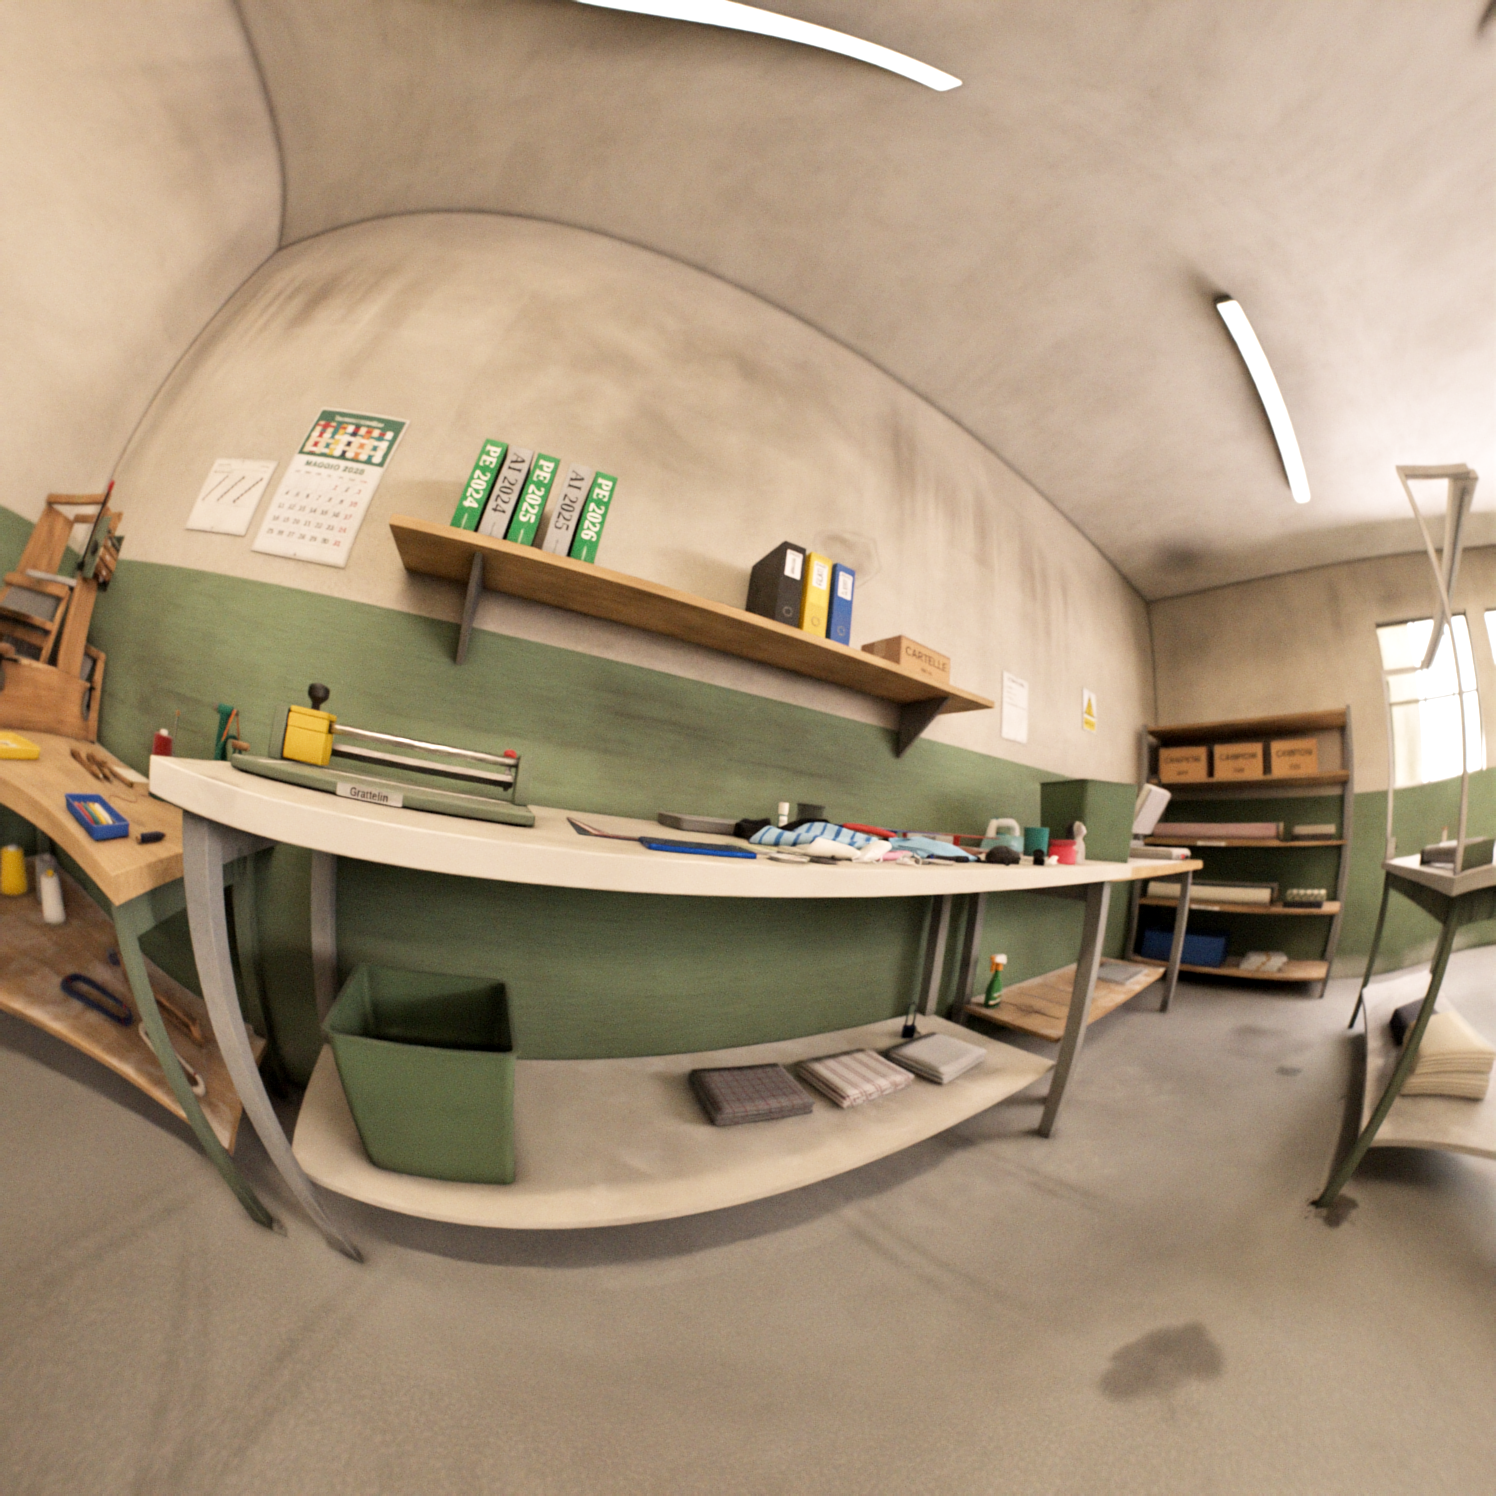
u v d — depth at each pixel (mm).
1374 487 1064
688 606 1105
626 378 1304
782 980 1433
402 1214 439
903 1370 237
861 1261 641
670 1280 540
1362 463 1011
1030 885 901
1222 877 2670
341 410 838
